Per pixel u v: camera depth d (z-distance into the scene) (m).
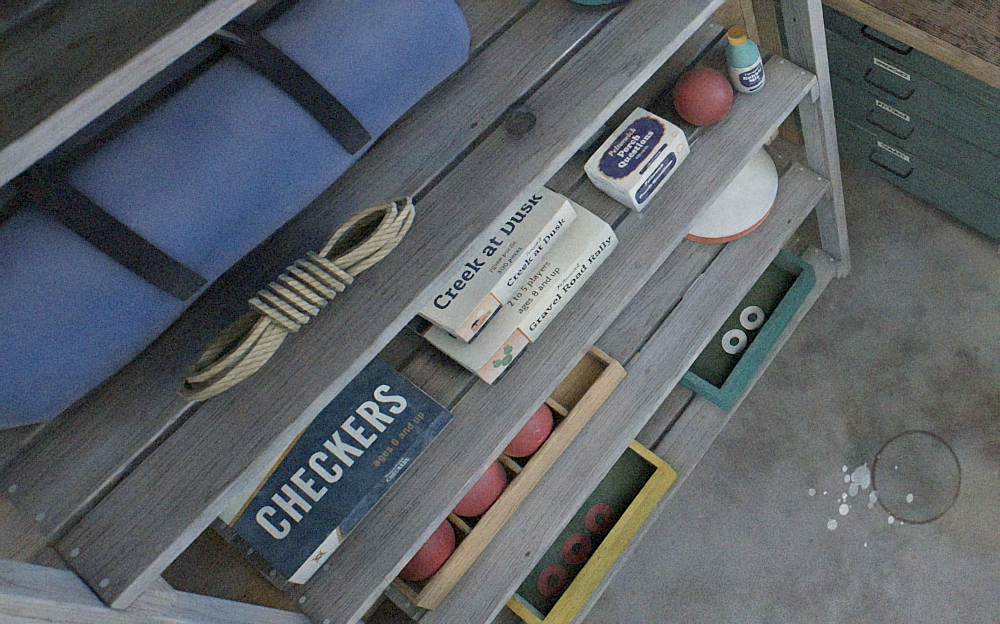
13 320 0.851
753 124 1.646
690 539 2.124
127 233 0.903
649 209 1.547
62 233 0.879
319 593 1.216
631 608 2.043
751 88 1.664
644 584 2.071
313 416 0.969
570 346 1.410
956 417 2.283
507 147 1.143
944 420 2.279
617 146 1.534
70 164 0.902
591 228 1.448
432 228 1.078
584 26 1.257
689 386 2.187
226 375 0.934
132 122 0.933
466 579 1.584
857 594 2.058
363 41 1.044
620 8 1.289
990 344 2.391
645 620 2.030
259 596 1.687
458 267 1.065
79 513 0.906
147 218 0.917
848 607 2.043
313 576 1.227
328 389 0.971
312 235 1.074
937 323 2.425
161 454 0.931
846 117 2.396
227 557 1.572
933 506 2.164
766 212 1.972
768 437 2.257
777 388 2.327
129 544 0.883
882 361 2.366
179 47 0.675
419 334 1.374
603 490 2.061
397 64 1.076
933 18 1.853
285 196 1.028
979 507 2.162
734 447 2.243
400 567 1.244
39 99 0.632
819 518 2.149
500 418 1.347
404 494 1.287
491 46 1.237
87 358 0.914
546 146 1.144
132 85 0.659
